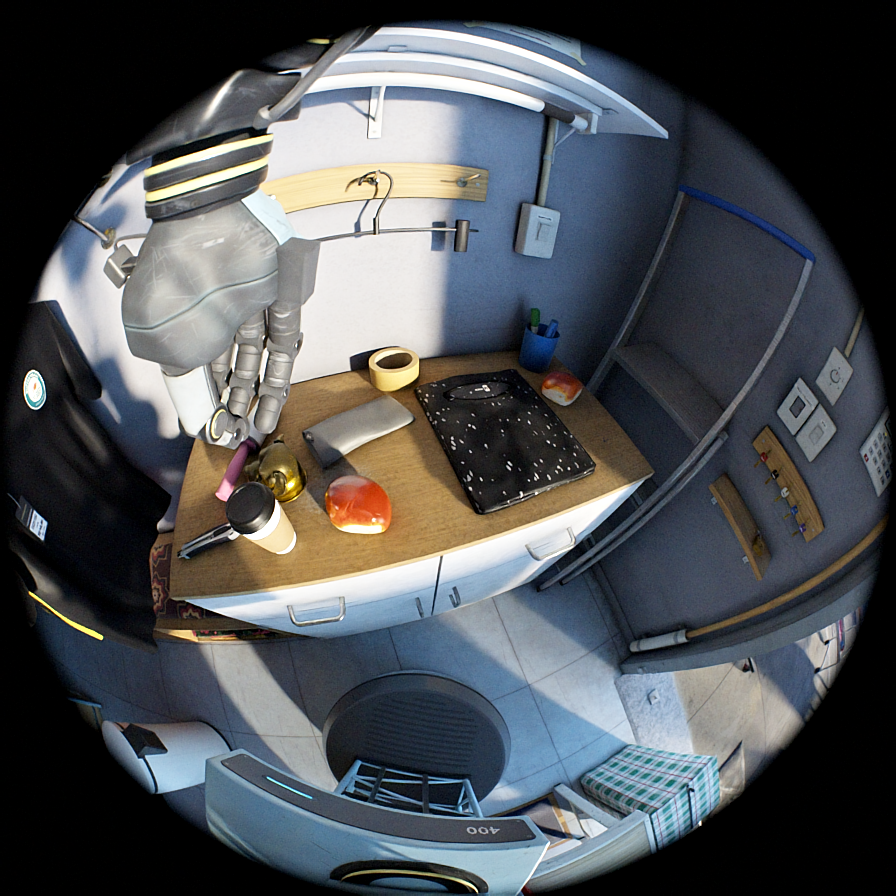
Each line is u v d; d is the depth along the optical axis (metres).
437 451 0.455
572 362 0.780
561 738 0.680
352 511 0.326
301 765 0.525
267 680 0.759
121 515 0.316
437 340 0.598
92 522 0.223
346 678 0.836
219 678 0.692
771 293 0.223
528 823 0.095
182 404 0.107
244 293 0.084
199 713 0.527
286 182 0.224
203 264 0.061
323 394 0.529
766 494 0.374
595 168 0.294
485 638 0.988
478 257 0.459
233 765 0.093
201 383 0.109
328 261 0.381
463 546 0.363
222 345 0.091
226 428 0.158
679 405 0.507
